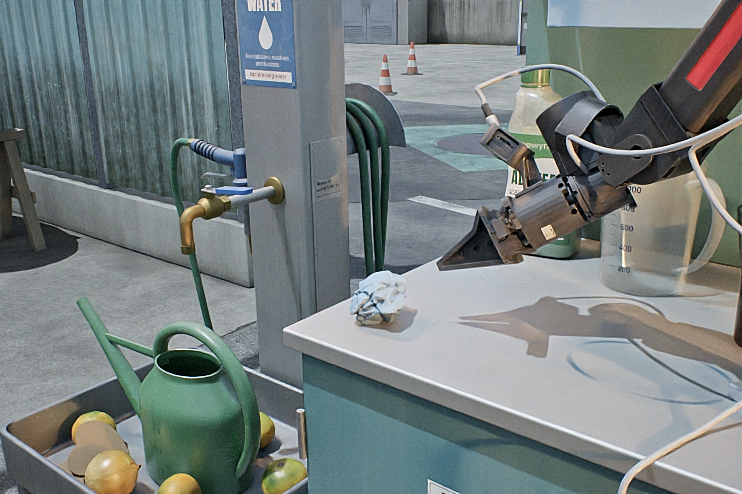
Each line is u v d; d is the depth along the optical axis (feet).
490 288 3.024
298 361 4.948
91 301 11.127
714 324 2.666
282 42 4.313
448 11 66.490
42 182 14.781
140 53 11.870
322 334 2.638
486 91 34.175
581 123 2.353
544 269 3.222
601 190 2.370
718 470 1.856
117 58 12.292
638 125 2.195
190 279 11.933
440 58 52.087
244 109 4.661
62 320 10.483
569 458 2.101
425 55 54.852
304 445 2.831
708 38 1.997
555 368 2.373
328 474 2.797
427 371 2.367
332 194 4.684
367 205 4.880
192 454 4.221
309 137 4.445
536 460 2.175
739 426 2.042
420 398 2.403
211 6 10.565
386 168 5.008
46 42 13.537
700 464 1.881
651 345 2.516
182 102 11.516
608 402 2.171
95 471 4.186
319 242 4.678
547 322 2.704
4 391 8.602
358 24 68.993
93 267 12.539
